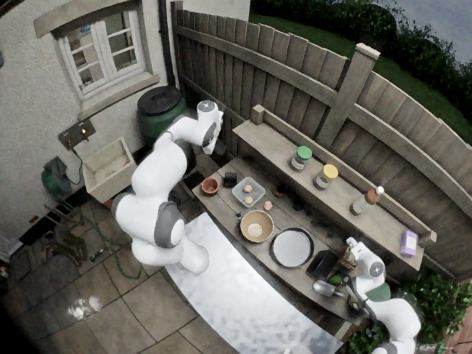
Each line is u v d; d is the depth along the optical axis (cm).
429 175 52.9
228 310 61.1
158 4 117.6
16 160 54.8
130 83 147.9
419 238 60.9
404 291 61.7
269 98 108.3
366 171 82.0
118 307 79.2
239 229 95.0
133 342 55.1
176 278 69.3
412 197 65.0
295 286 72.6
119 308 78.9
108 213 149.5
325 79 76.6
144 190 33.9
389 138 63.3
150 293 103.6
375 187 75.8
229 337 48.9
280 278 79.6
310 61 77.2
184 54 155.7
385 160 71.8
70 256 87.6
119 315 72.9
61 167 101.8
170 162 41.4
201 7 152.3
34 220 76.5
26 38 36.3
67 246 99.0
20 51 35.8
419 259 52.5
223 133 174.1
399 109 57.4
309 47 74.0
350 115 73.2
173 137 59.7
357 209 71.5
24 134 61.0
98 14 91.5
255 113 107.4
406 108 54.7
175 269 72.9
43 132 80.4
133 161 141.0
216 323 54.4
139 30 134.9
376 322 63.6
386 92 58.7
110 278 99.1
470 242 35.3
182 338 76.7
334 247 89.7
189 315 97.3
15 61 34.5
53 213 103.7
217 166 223.0
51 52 62.9
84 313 52.6
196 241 87.2
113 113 142.6
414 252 53.0
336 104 75.8
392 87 55.8
